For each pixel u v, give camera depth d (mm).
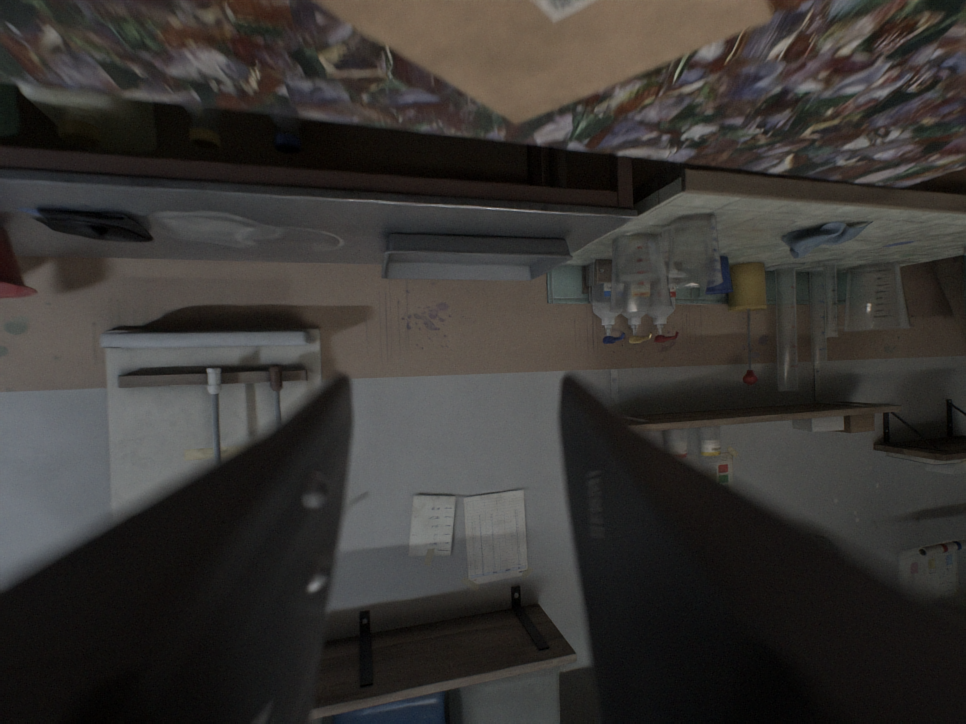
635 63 374
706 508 60
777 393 1497
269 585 64
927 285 1674
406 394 1187
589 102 437
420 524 1191
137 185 634
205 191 655
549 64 371
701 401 1421
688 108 453
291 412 83
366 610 1160
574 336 1310
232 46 347
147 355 1024
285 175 687
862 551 1592
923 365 1668
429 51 351
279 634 67
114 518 55
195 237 873
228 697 54
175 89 397
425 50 350
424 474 1199
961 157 590
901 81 419
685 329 1406
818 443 1541
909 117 484
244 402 1075
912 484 1654
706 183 747
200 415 1051
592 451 85
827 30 350
